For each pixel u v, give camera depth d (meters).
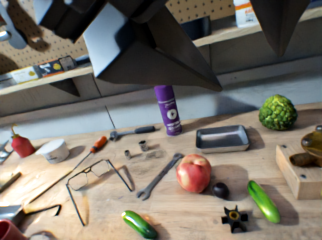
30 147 0.876
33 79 0.704
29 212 0.532
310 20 0.550
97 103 0.822
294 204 0.362
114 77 0.063
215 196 0.423
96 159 0.691
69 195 0.552
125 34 0.054
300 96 0.668
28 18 0.680
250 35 0.599
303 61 0.589
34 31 0.702
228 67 0.662
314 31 0.562
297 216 0.342
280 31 0.074
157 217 0.413
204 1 0.555
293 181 0.367
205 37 0.499
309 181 0.339
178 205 0.427
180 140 0.660
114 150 0.715
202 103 0.753
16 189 0.651
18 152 0.851
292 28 0.074
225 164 0.502
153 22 0.066
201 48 0.646
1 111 0.992
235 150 0.532
